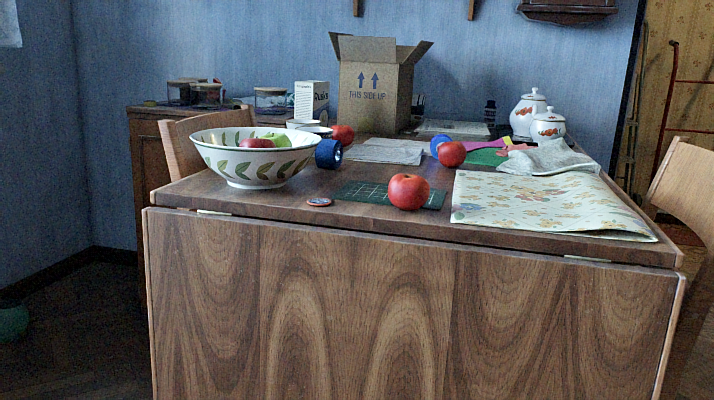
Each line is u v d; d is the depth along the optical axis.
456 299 0.781
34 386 1.578
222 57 2.098
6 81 1.935
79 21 2.206
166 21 2.116
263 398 0.909
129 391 1.577
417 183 0.815
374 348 0.834
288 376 0.885
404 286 0.795
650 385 0.745
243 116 1.313
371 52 1.539
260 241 0.834
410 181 0.817
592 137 1.852
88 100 2.290
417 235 0.797
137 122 1.733
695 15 3.161
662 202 1.125
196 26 2.091
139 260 1.868
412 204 0.819
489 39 1.851
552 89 1.843
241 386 0.913
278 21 2.010
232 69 2.101
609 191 0.951
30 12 2.003
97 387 1.587
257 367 0.896
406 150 1.322
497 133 1.678
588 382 0.765
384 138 1.523
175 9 2.094
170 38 2.130
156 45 2.152
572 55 1.802
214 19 2.067
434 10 1.870
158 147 1.737
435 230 0.788
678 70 3.253
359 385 0.857
